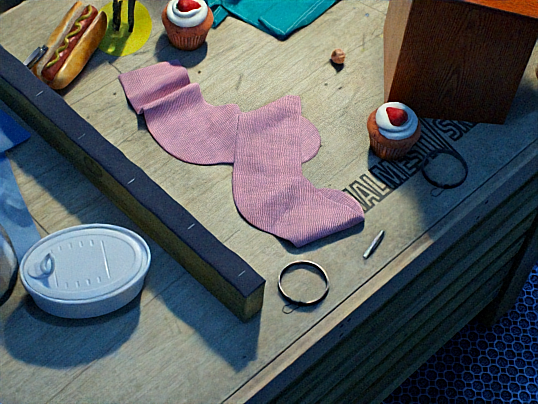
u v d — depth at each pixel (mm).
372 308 1433
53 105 1448
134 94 1539
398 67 1481
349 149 1522
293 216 1445
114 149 1412
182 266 1391
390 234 1444
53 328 1332
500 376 2281
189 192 1462
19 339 1321
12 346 1315
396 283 1439
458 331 2330
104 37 1614
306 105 1564
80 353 1315
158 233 1387
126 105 1542
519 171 1528
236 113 1520
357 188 1484
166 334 1337
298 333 1350
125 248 1339
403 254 1428
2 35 1604
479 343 2323
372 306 1427
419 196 1483
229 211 1449
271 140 1514
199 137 1513
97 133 1425
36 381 1290
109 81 1566
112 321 1343
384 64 1609
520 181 1571
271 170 1486
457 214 1471
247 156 1489
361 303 1382
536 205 1942
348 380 1770
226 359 1323
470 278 1939
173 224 1350
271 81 1586
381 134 1475
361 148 1525
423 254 1443
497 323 2366
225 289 1332
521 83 1615
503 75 1481
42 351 1313
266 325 1354
